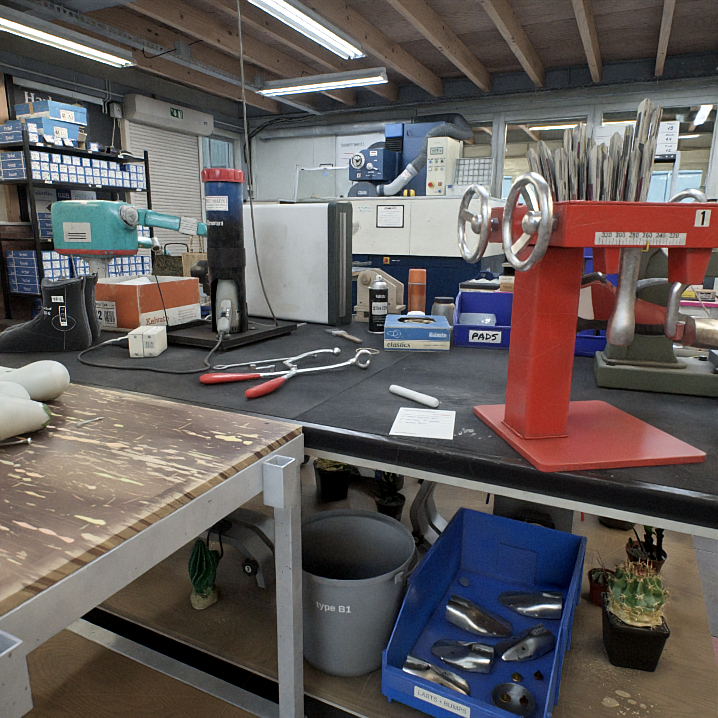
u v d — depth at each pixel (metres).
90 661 1.222
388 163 6.238
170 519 0.682
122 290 1.802
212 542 1.708
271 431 0.922
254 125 8.360
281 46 5.648
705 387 1.167
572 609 1.239
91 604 0.587
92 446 0.851
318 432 0.967
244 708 1.105
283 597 1.000
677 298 0.808
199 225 3.031
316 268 1.972
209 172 1.623
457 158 6.100
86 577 0.578
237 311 1.744
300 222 1.969
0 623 0.498
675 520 0.745
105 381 1.249
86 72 5.990
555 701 1.115
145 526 0.648
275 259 2.055
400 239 5.949
